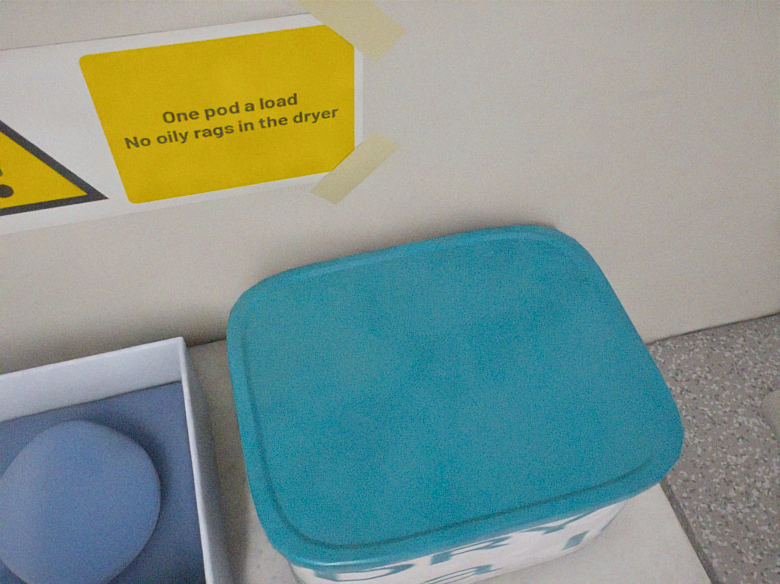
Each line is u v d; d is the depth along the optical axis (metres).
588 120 0.383
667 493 0.536
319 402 0.320
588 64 0.353
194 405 0.350
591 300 0.353
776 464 0.539
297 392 0.323
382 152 0.358
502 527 0.288
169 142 0.321
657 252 0.502
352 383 0.326
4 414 0.370
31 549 0.317
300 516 0.291
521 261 0.366
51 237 0.351
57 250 0.358
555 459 0.306
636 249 0.492
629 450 0.309
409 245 0.369
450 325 0.344
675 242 0.498
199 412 0.365
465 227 0.426
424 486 0.299
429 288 0.356
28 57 0.276
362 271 0.362
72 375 0.359
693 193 0.458
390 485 0.299
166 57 0.289
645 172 0.430
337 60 0.310
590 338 0.340
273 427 0.313
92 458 0.333
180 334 0.435
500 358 0.334
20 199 0.325
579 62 0.350
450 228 0.423
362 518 0.291
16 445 0.361
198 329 0.436
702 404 0.566
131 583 0.324
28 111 0.293
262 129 0.328
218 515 0.356
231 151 0.334
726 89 0.392
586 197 0.434
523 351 0.336
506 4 0.314
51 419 0.368
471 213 0.418
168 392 0.377
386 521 0.290
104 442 0.338
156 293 0.401
